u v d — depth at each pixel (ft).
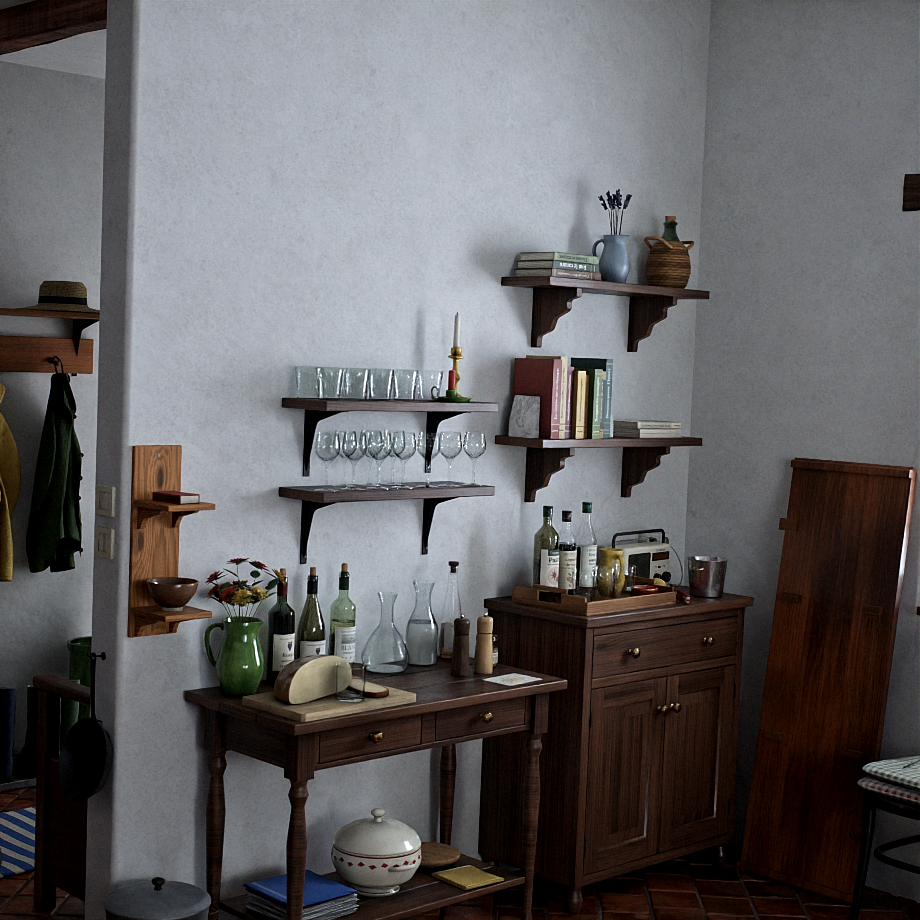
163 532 13.547
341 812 15.244
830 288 17.171
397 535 15.488
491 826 16.445
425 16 15.252
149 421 13.425
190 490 13.765
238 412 14.059
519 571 16.733
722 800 17.230
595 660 15.581
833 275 17.141
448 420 15.854
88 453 21.043
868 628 16.513
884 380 16.708
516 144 16.239
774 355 17.712
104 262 13.455
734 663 17.194
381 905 14.069
